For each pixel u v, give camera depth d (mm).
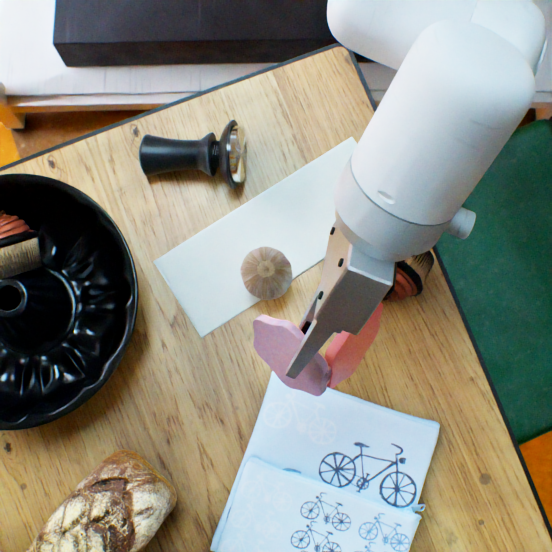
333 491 857
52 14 1613
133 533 772
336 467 870
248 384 892
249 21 1497
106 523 774
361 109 943
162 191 929
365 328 697
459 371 892
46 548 774
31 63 1596
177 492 873
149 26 1498
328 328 588
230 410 887
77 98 1595
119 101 1593
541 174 1221
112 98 1594
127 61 1572
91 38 1495
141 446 882
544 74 1581
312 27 1494
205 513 869
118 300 899
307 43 1505
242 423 885
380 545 845
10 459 880
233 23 1497
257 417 886
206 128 941
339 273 556
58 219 911
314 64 953
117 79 1588
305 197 925
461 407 885
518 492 869
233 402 889
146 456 880
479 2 516
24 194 872
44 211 903
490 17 513
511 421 1160
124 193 929
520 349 1177
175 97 1593
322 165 932
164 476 876
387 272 553
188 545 864
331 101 945
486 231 1207
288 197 926
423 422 873
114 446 882
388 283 548
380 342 898
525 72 475
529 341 1179
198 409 888
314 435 871
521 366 1173
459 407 885
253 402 888
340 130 939
